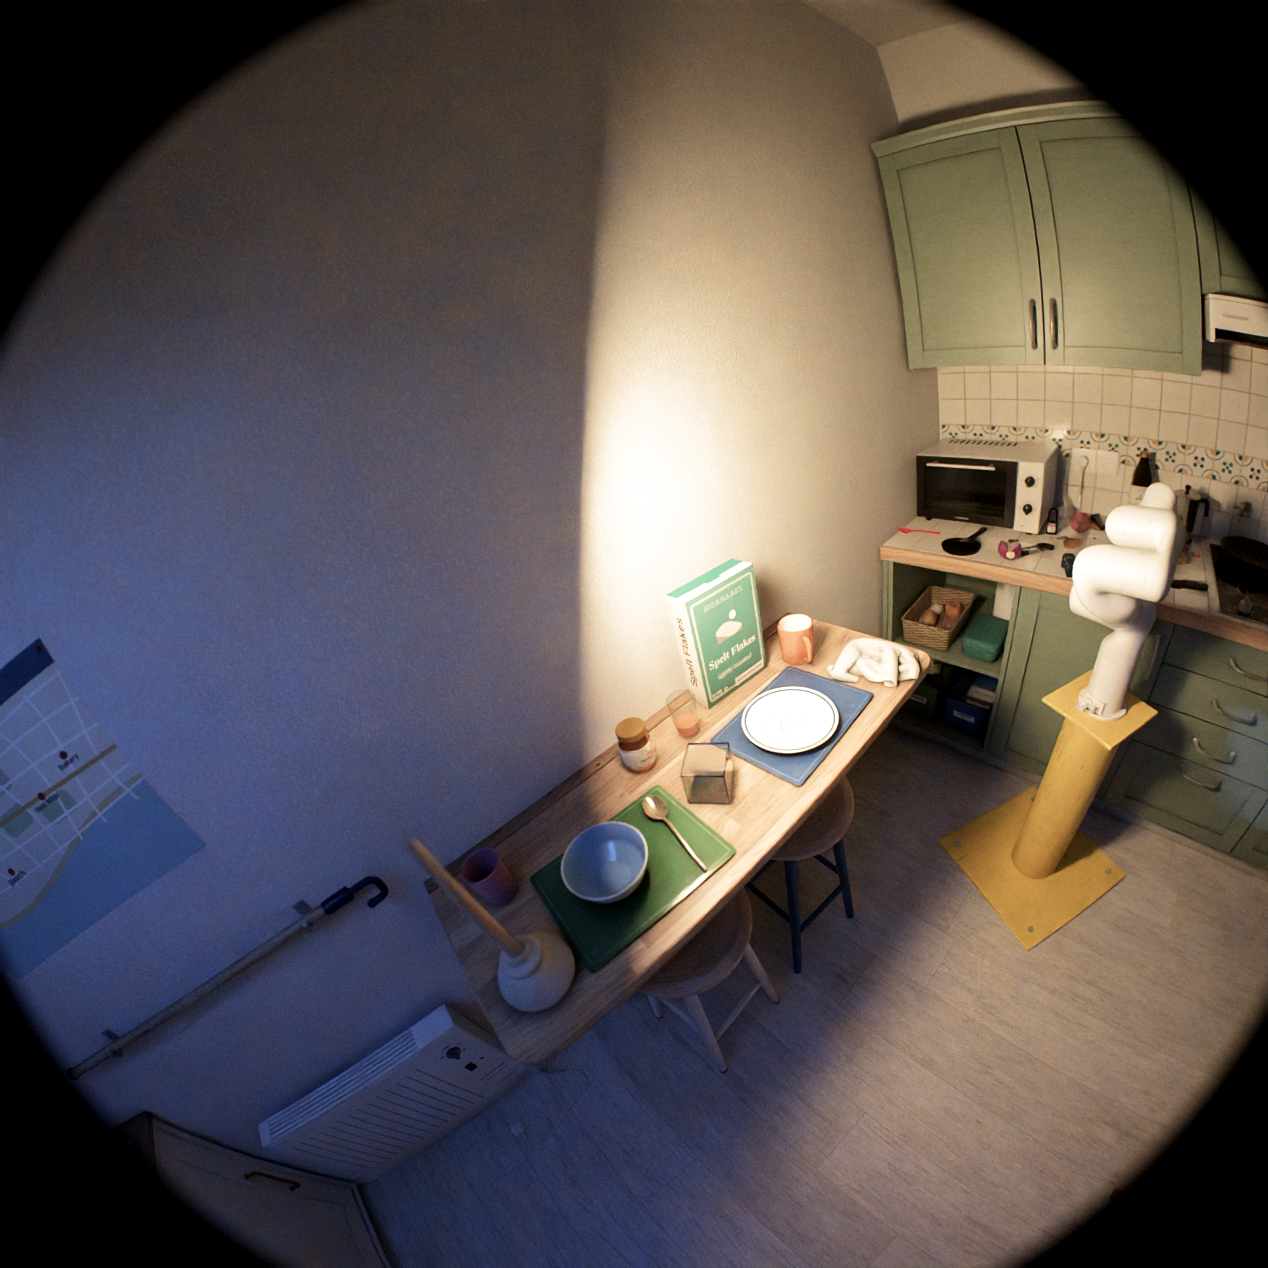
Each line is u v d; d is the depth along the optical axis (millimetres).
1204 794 927
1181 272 589
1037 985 984
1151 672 974
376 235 474
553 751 912
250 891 601
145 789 476
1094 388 1120
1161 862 1071
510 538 738
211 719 525
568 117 545
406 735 717
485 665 773
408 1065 785
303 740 615
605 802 871
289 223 403
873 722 861
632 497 860
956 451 1426
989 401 1431
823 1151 840
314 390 503
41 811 371
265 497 506
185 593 471
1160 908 965
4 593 307
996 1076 840
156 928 502
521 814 895
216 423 441
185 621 478
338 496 563
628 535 880
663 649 1021
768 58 691
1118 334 820
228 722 541
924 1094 877
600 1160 934
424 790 761
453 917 724
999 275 978
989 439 1506
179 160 273
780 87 742
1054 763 1056
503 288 604
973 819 1501
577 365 716
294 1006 681
